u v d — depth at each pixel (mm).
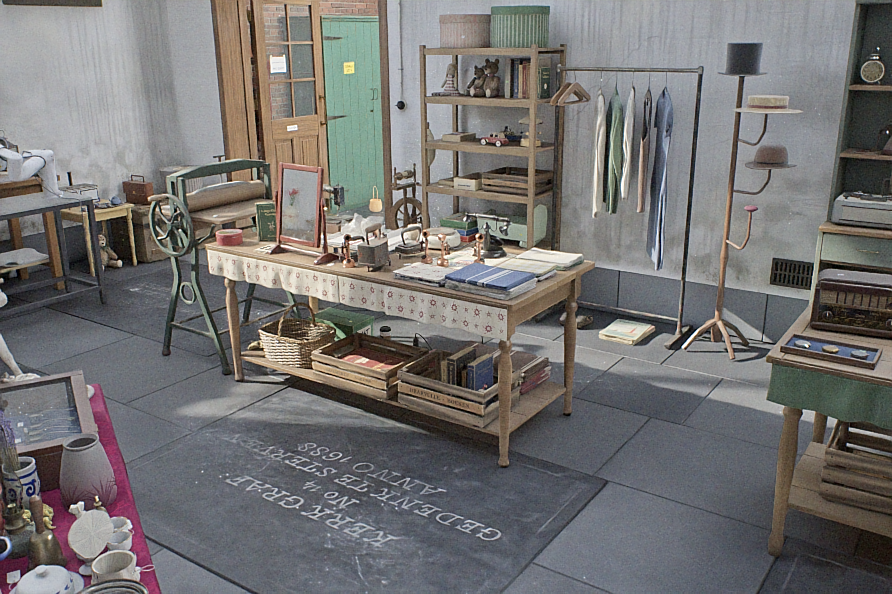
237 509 3221
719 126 4715
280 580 2798
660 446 3675
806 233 4595
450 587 2752
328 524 3115
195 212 4466
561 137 5228
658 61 4818
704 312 5055
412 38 5757
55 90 6427
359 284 3624
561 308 5531
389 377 3782
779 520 2848
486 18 5117
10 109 6167
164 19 7115
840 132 4131
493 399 3781
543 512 3177
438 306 3408
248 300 5136
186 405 4138
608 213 5249
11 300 5834
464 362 3672
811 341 2752
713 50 4626
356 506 3232
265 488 3368
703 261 4974
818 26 4296
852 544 2959
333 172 8394
